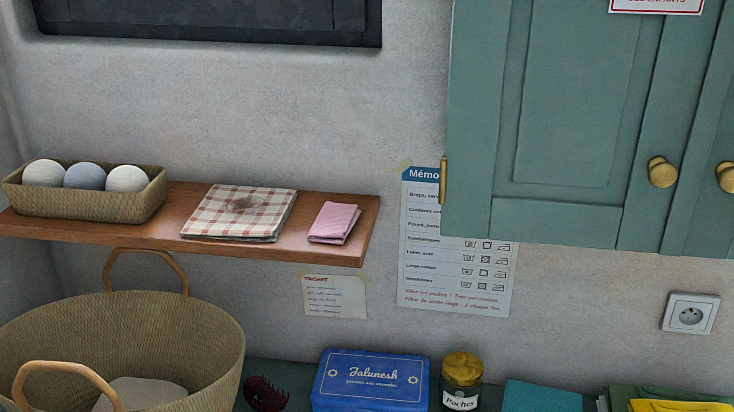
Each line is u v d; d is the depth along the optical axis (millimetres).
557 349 1212
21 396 926
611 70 688
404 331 1252
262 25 1038
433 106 1014
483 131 743
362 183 1104
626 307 1141
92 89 1100
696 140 701
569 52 686
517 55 701
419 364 1224
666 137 711
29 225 1030
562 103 714
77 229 1018
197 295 1294
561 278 1133
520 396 1172
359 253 953
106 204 1011
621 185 756
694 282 1093
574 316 1169
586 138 730
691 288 1100
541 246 1108
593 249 1094
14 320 1117
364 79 1011
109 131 1136
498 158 764
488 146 751
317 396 1155
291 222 1032
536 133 736
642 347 1178
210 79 1055
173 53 1047
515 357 1238
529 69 702
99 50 1066
